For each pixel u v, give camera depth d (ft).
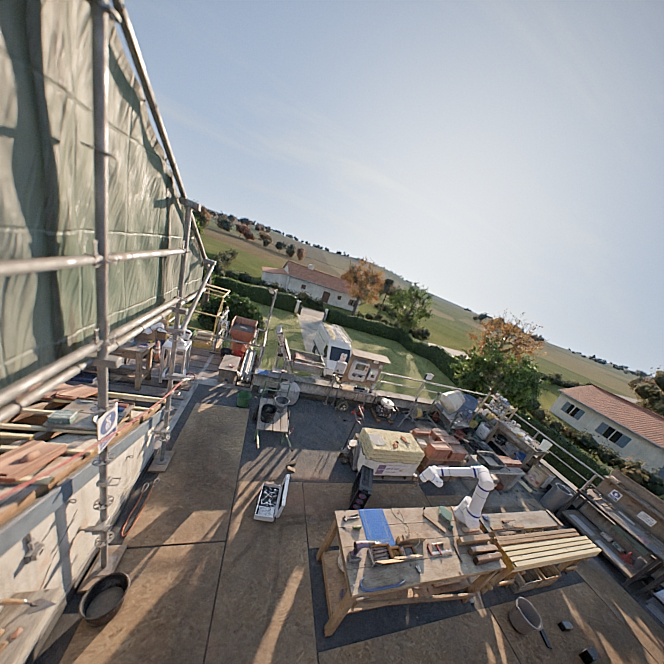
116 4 3.347
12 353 3.318
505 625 9.467
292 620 7.540
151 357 14.489
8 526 3.890
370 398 20.817
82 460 5.750
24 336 3.465
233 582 7.866
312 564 9.108
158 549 7.963
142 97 4.545
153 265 6.545
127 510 8.647
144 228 5.824
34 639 5.371
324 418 17.659
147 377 14.848
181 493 9.742
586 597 11.796
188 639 6.518
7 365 3.284
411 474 14.647
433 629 8.564
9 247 2.966
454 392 20.239
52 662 5.574
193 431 12.645
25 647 5.131
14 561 4.274
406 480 14.777
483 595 10.234
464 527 9.742
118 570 7.224
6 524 3.915
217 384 16.937
